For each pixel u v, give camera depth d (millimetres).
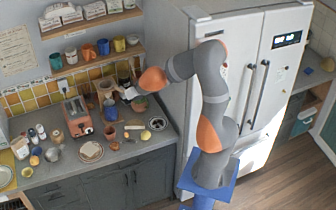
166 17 1686
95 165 1942
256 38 1549
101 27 2079
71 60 1942
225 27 1435
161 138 2023
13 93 2192
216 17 1408
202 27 1395
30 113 2339
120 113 2209
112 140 2057
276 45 1632
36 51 2040
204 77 1304
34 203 2066
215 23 1400
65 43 2074
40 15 1871
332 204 2352
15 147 1917
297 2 1520
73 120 1968
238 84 1759
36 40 1984
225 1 1541
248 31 1497
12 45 1941
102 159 1953
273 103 2029
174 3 1554
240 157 2384
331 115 2568
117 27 2118
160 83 1583
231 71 1663
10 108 2272
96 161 1947
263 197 2566
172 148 2127
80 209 2311
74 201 2202
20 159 2007
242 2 1525
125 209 2510
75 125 1975
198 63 1277
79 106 2159
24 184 1869
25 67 2090
